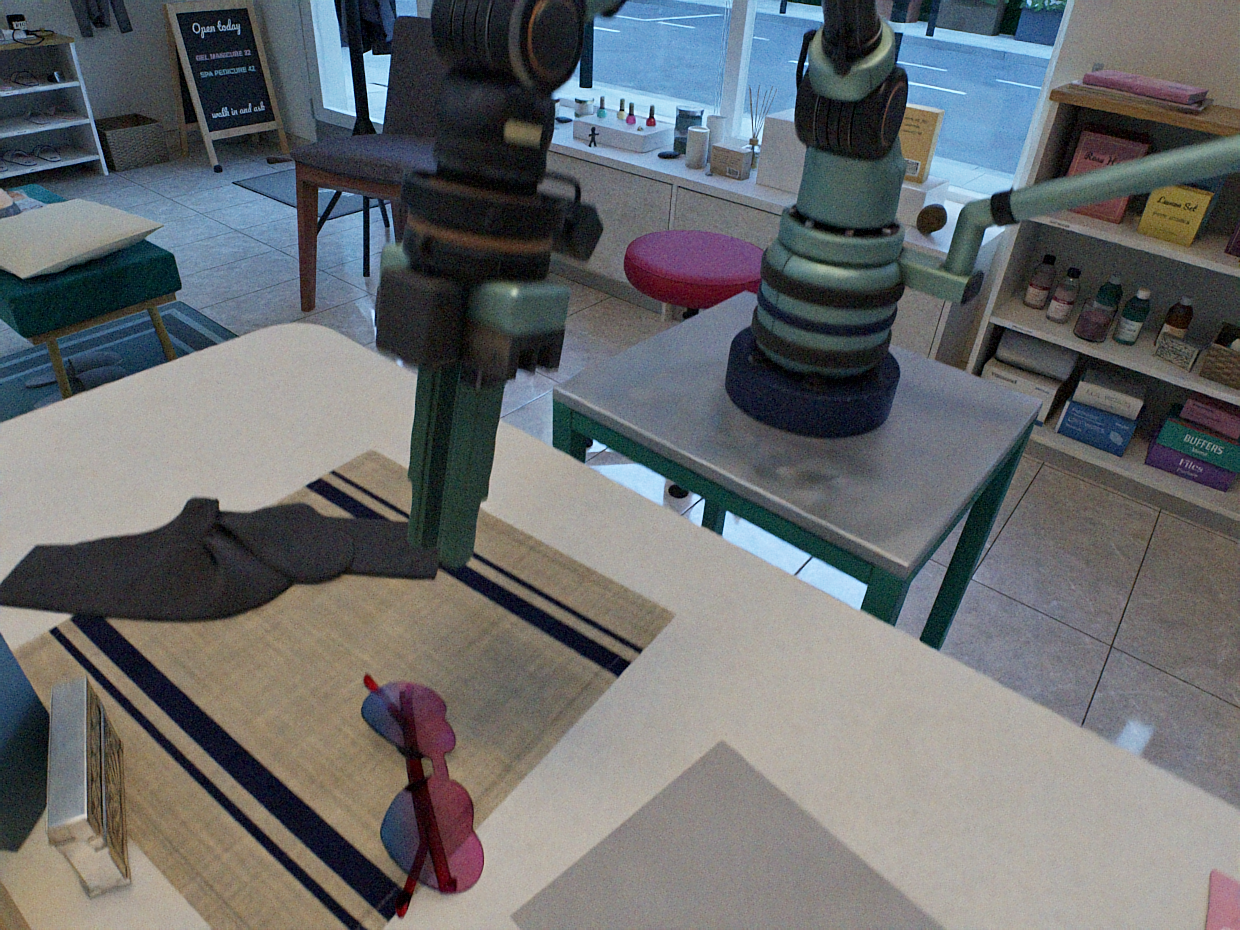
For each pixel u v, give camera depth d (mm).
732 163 2437
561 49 306
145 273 1856
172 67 3799
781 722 521
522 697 525
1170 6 1778
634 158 2588
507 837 445
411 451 388
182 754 472
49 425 747
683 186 2450
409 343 327
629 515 688
